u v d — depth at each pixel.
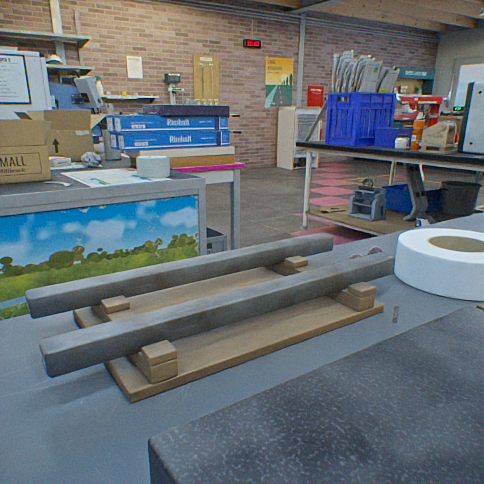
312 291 0.459
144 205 1.521
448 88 9.395
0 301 1.349
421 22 8.555
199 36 6.446
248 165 7.579
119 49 5.890
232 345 0.404
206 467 0.206
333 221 3.393
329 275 0.467
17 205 1.289
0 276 1.329
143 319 0.366
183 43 6.346
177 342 0.409
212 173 1.992
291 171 7.227
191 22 6.321
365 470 0.205
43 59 2.999
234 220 2.131
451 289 0.529
